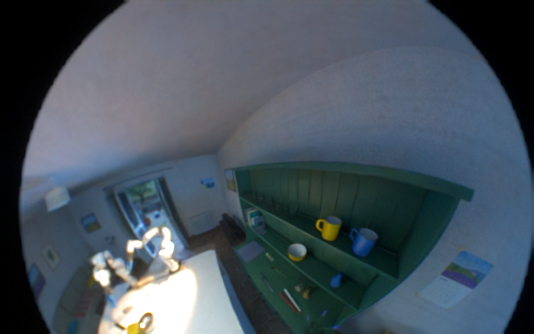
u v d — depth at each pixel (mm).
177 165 2069
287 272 1000
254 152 996
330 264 651
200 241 2681
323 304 661
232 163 1625
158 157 1291
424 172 180
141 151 746
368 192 363
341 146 405
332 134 412
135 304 396
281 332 919
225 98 488
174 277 850
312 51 177
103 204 832
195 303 653
